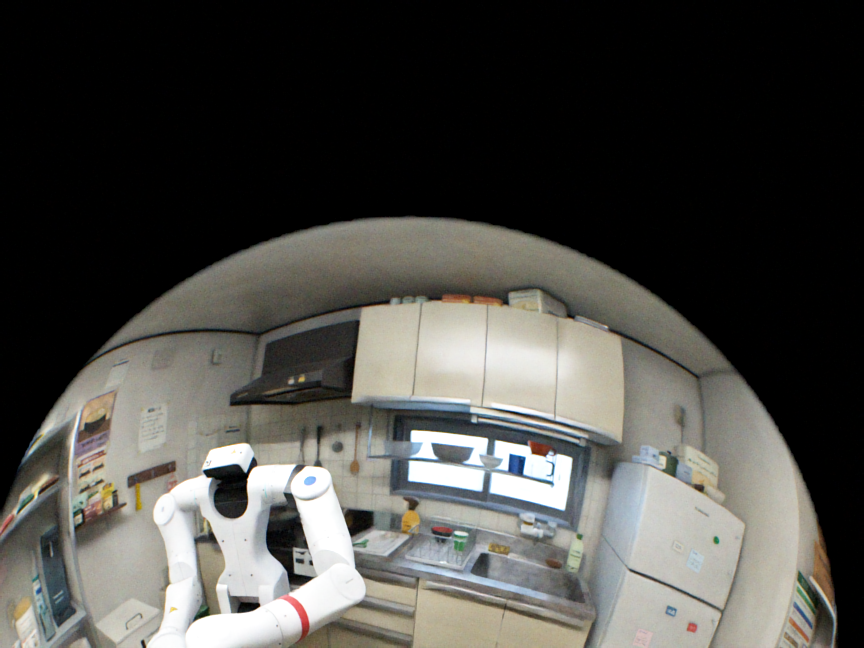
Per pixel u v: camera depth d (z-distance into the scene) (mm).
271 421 1716
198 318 638
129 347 395
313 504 671
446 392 1096
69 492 529
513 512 1601
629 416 1060
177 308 349
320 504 673
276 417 1691
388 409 1502
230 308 700
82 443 605
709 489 753
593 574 1522
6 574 338
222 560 1772
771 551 499
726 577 794
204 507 705
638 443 1124
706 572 838
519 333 813
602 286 297
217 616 433
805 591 318
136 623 1138
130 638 1103
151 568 1481
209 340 971
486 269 532
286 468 681
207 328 853
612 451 1220
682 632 998
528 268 414
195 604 766
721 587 825
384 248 384
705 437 847
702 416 782
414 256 473
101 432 704
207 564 1839
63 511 700
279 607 514
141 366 647
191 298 326
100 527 1013
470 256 421
